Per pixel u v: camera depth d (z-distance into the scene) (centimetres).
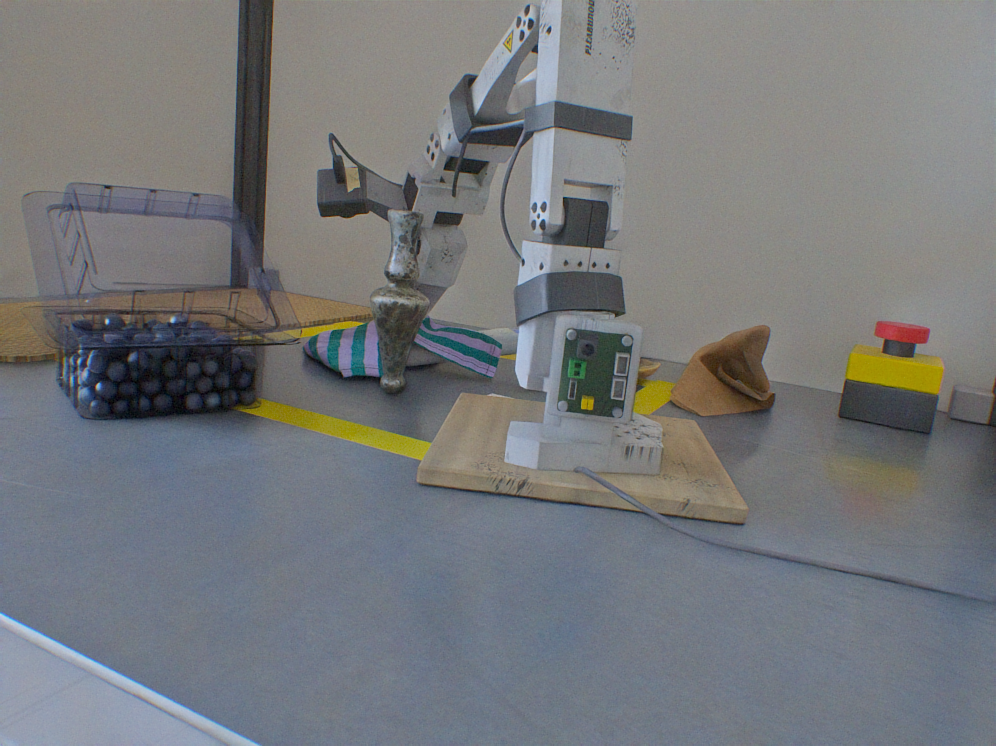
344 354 61.1
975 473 52.3
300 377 59.0
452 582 29.9
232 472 38.7
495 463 40.7
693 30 76.3
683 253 79.7
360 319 88.1
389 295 54.1
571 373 38.0
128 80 85.9
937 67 67.7
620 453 41.1
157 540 30.8
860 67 70.4
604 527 36.7
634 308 82.9
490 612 28.0
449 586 29.6
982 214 67.7
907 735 23.5
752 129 75.2
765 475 47.1
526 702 23.1
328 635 25.5
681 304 80.6
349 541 32.5
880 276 72.0
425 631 26.3
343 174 57.1
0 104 74.7
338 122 96.5
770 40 73.4
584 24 44.0
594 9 44.2
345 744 20.6
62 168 81.2
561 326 39.3
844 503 43.6
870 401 63.3
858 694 25.3
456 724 21.8
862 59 70.2
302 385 56.7
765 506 41.8
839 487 46.3
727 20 74.8
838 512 42.0
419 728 21.5
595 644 26.6
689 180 78.5
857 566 35.3
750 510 40.9
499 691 23.5
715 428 56.8
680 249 79.8
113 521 32.0
